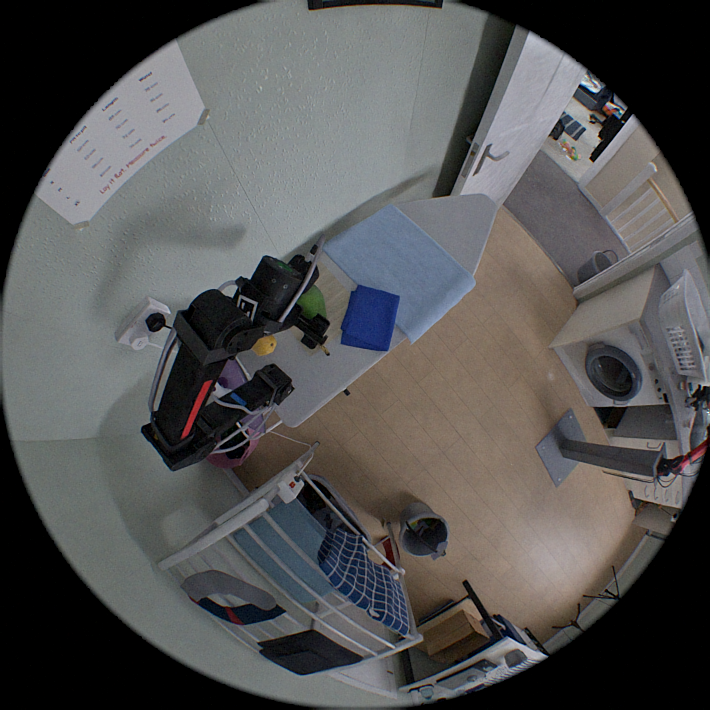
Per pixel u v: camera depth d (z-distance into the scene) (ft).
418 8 0.659
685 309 1.718
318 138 1.625
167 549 2.165
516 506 4.794
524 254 5.815
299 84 1.088
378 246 2.666
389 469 5.010
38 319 0.846
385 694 1.632
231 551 3.160
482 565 4.541
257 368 2.464
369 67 1.178
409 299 2.566
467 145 2.924
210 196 1.466
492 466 4.981
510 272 5.720
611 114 5.811
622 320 3.119
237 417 1.603
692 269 1.854
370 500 4.899
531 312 5.551
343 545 2.467
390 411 5.207
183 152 1.038
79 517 1.264
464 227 2.722
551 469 4.875
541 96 1.811
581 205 6.230
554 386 5.251
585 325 4.406
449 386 5.282
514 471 4.945
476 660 1.961
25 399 0.929
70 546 0.862
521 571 4.432
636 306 2.898
